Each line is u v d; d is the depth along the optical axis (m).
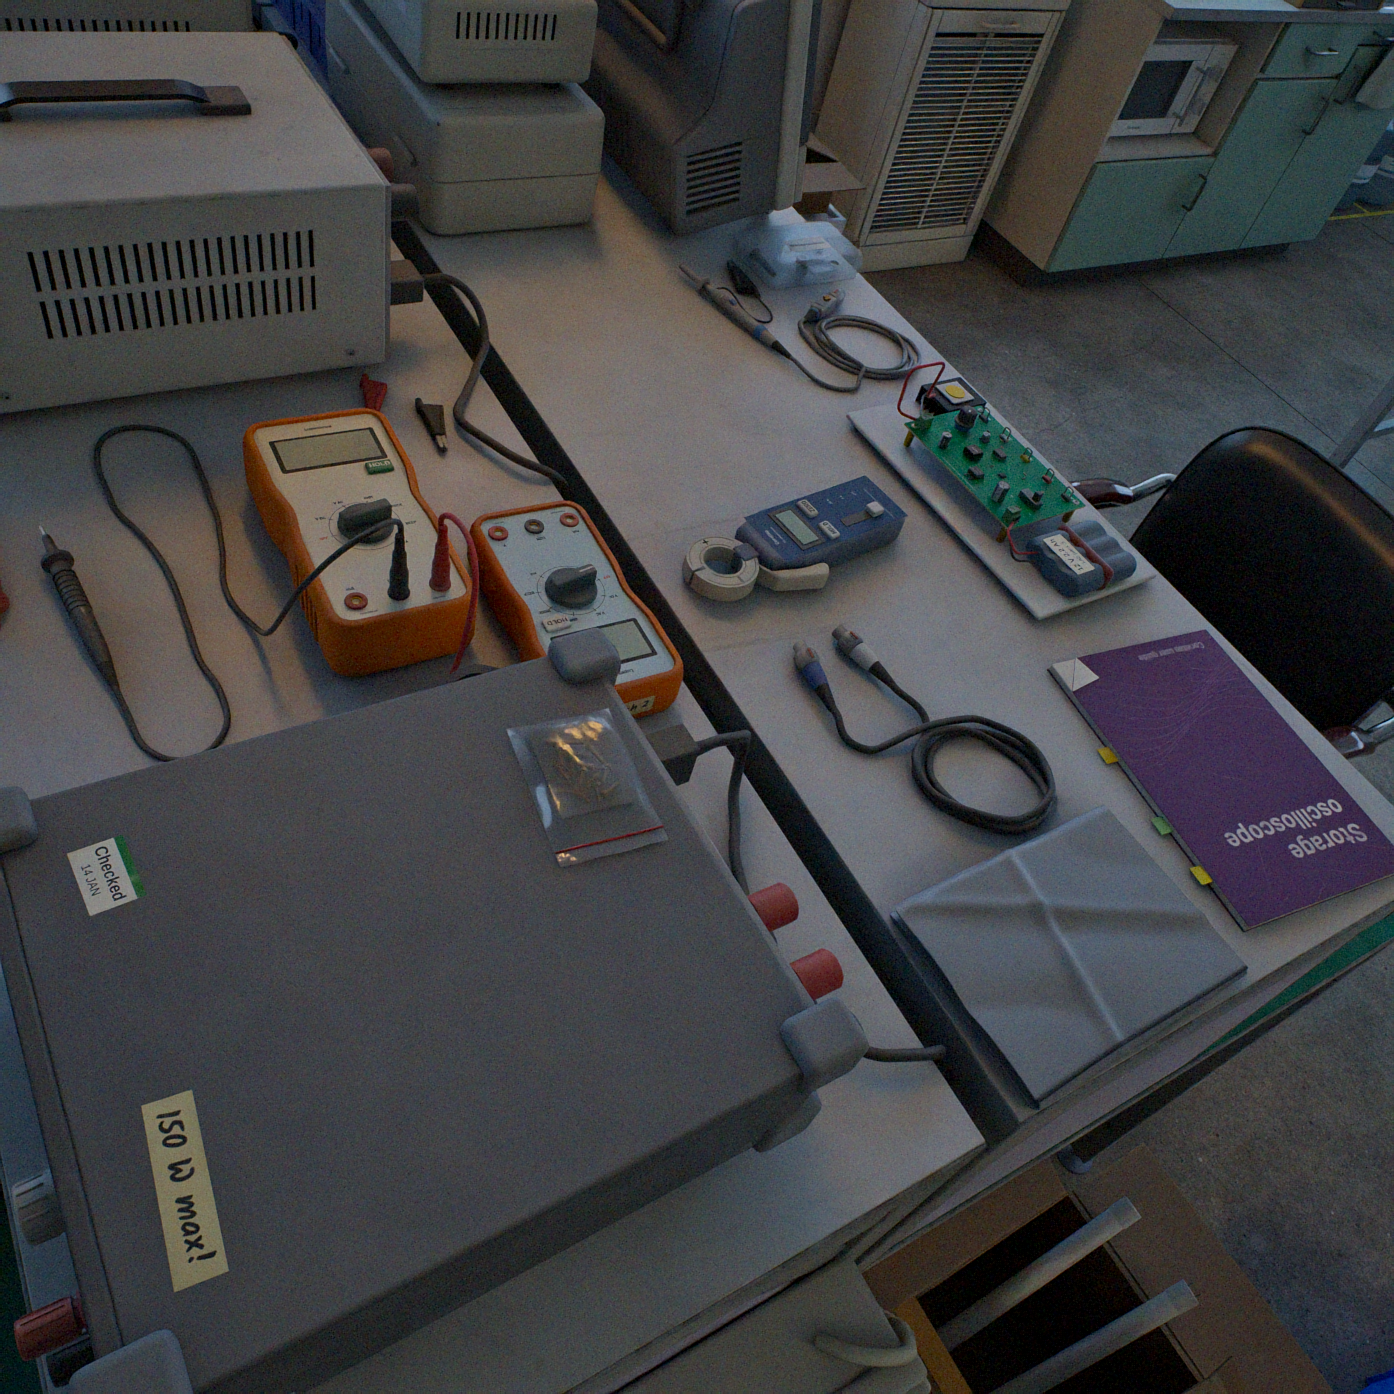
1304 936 0.681
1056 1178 1.385
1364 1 3.309
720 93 0.959
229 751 0.482
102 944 0.419
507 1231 0.386
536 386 0.870
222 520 0.708
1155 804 0.718
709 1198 0.507
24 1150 0.464
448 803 0.488
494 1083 0.416
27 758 0.576
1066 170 3.351
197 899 0.437
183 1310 0.352
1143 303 3.723
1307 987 1.077
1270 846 0.713
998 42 3.078
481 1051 0.422
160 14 0.859
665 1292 0.479
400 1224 0.380
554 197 0.999
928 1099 0.559
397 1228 0.379
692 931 0.473
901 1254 1.282
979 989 0.595
